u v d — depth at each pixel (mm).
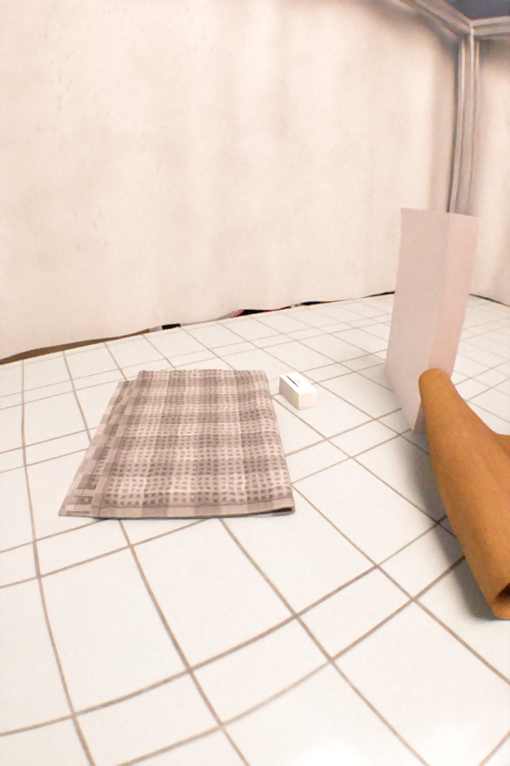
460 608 176
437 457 235
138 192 490
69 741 110
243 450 294
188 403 357
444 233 263
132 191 483
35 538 213
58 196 428
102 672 144
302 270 693
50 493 251
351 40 527
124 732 119
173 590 191
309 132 585
